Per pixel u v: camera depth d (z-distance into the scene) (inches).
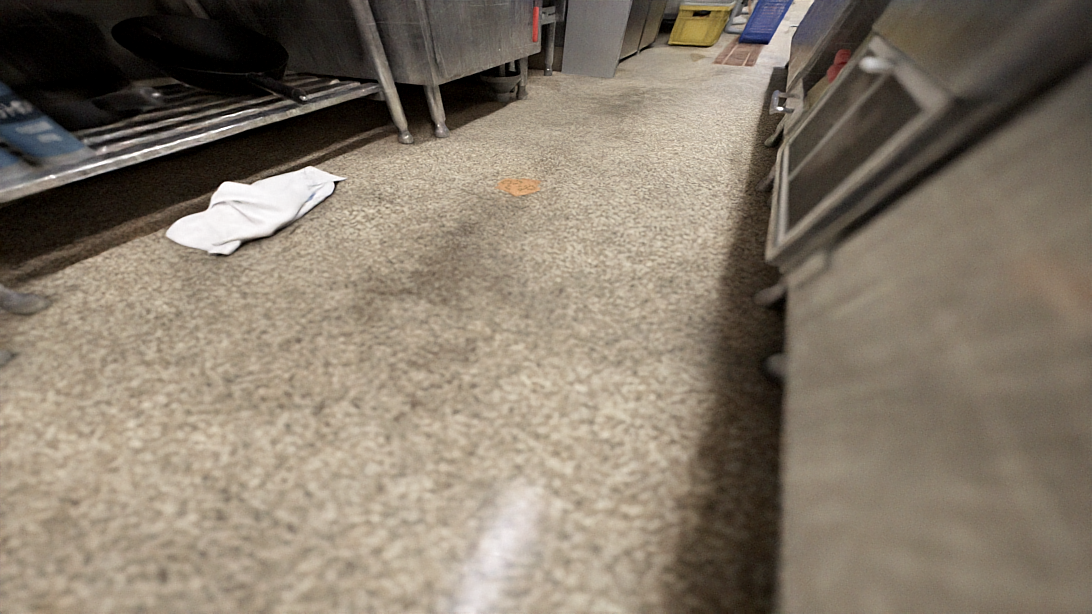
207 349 15.81
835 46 26.58
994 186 6.31
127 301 18.11
